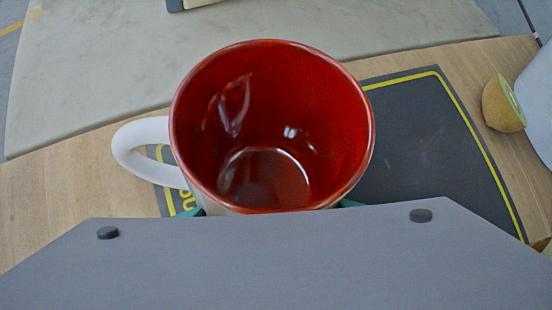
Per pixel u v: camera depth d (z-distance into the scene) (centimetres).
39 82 31.1
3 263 18.1
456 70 28.8
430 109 26.0
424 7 40.5
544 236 21.6
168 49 33.6
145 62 32.7
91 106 30.1
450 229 6.4
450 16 40.4
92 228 8.1
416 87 27.0
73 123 29.1
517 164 24.7
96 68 32.2
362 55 35.3
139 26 35.1
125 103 30.4
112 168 22.3
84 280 5.2
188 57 33.2
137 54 33.2
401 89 26.7
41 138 28.2
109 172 22.1
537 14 33.7
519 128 22.6
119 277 5.4
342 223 7.7
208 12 36.4
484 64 29.8
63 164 22.1
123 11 36.2
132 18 35.7
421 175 23.3
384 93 26.3
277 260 6.1
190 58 33.2
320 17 37.2
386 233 6.8
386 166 23.5
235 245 6.9
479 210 22.3
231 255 6.4
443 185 23.1
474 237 5.8
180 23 35.4
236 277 5.5
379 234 6.8
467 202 22.6
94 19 35.6
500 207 22.5
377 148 24.1
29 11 36.6
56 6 36.9
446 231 6.4
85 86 31.1
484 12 44.4
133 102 30.5
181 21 35.6
